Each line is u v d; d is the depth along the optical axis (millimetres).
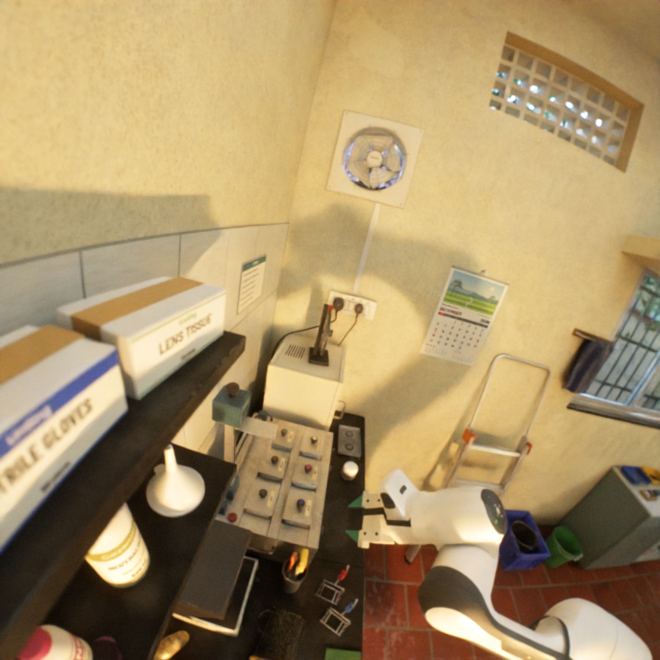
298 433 1053
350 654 529
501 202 1016
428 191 1041
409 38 800
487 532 312
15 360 131
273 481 831
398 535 395
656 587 1243
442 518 353
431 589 295
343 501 996
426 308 1242
